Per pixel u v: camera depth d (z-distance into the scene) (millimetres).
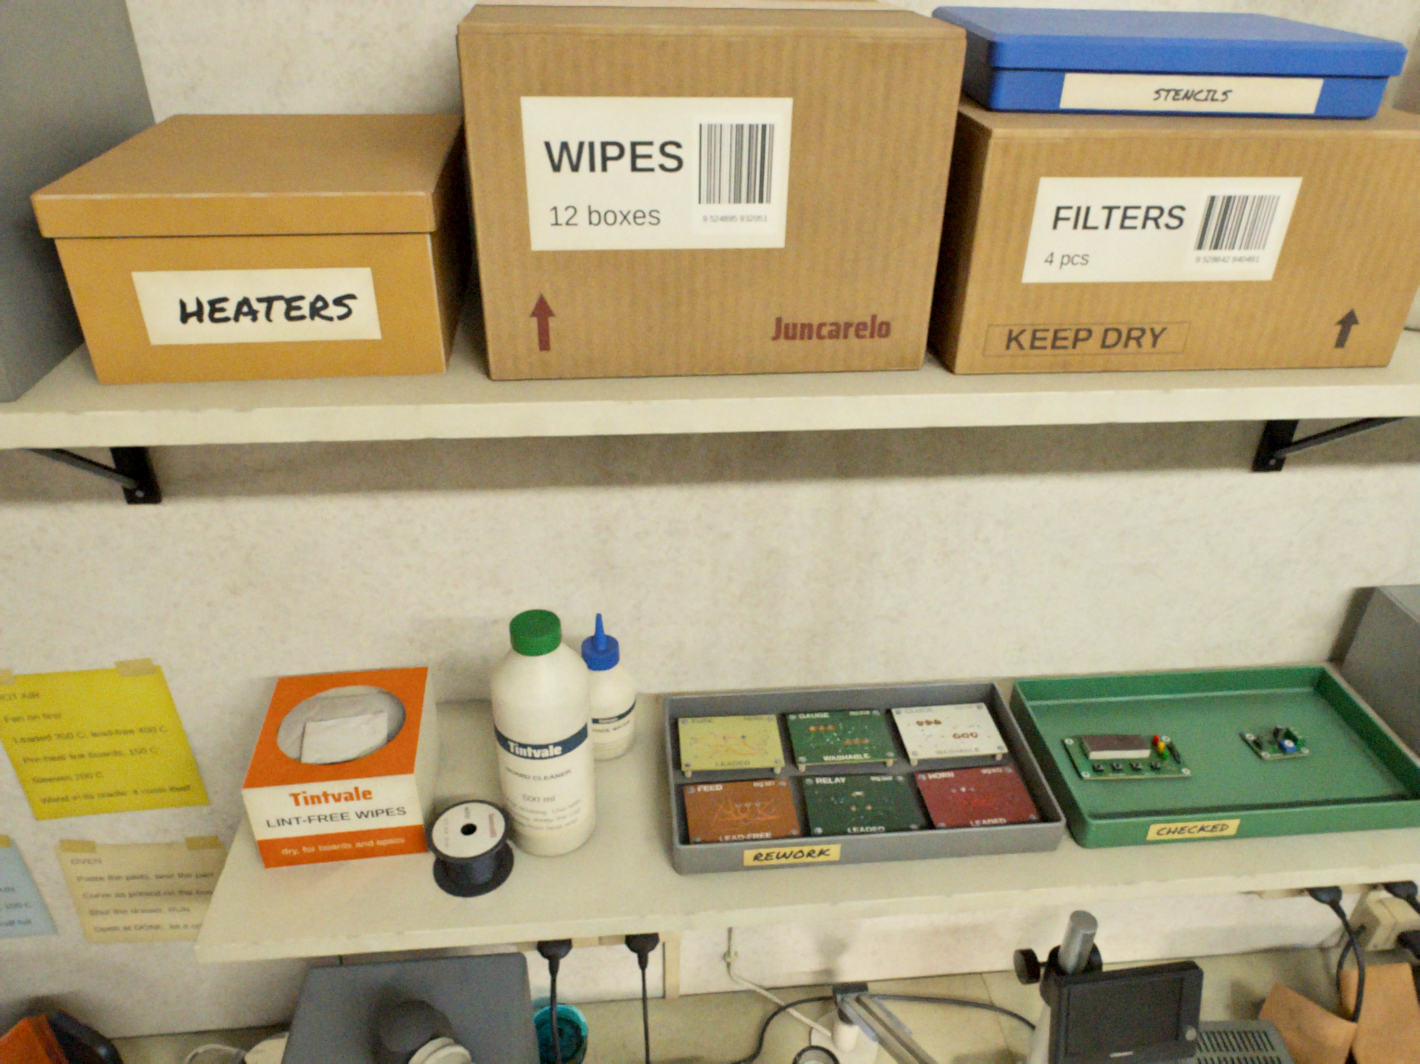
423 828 745
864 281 502
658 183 466
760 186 472
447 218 550
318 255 476
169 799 927
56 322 513
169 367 494
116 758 899
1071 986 835
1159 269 506
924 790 803
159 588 818
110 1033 1092
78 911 991
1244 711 909
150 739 893
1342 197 497
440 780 822
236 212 458
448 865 729
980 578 892
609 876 745
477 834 726
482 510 810
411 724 760
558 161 456
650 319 499
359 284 485
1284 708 914
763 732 855
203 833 958
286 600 835
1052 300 510
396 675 808
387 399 487
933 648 928
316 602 839
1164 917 1167
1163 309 518
